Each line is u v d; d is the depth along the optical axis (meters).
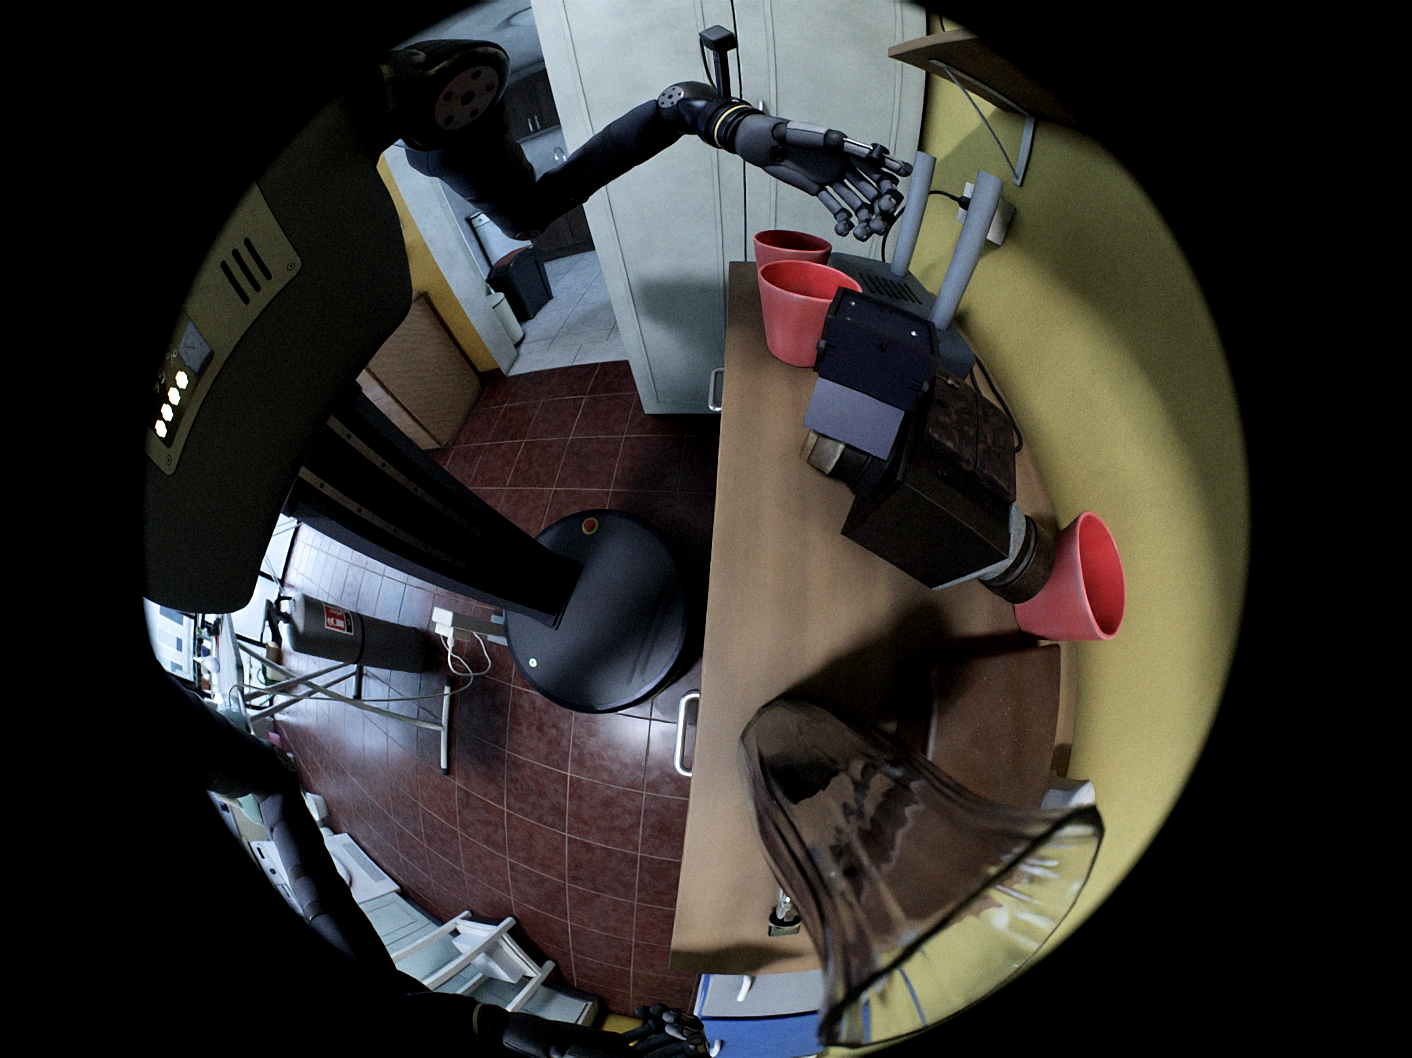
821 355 0.152
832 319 0.132
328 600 1.083
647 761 0.785
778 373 0.321
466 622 0.745
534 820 0.684
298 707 0.747
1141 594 0.081
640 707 0.858
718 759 0.182
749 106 0.115
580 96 0.210
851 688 0.193
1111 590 0.107
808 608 0.221
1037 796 0.080
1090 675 0.127
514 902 0.481
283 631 0.995
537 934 0.398
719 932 0.107
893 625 0.208
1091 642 0.140
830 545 0.239
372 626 0.722
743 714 0.195
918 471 0.150
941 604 0.208
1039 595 0.156
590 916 0.489
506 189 0.187
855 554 0.234
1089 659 0.136
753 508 0.258
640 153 0.195
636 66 0.157
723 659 0.212
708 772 0.179
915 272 0.473
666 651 0.682
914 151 0.242
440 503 0.346
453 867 0.520
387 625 0.810
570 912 0.491
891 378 0.141
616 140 0.172
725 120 0.127
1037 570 0.139
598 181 0.238
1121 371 0.089
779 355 0.321
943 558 0.171
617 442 1.266
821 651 0.207
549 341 1.679
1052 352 0.191
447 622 0.681
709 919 0.116
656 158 0.382
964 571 0.165
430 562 0.348
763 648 0.213
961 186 0.210
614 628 0.711
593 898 0.537
